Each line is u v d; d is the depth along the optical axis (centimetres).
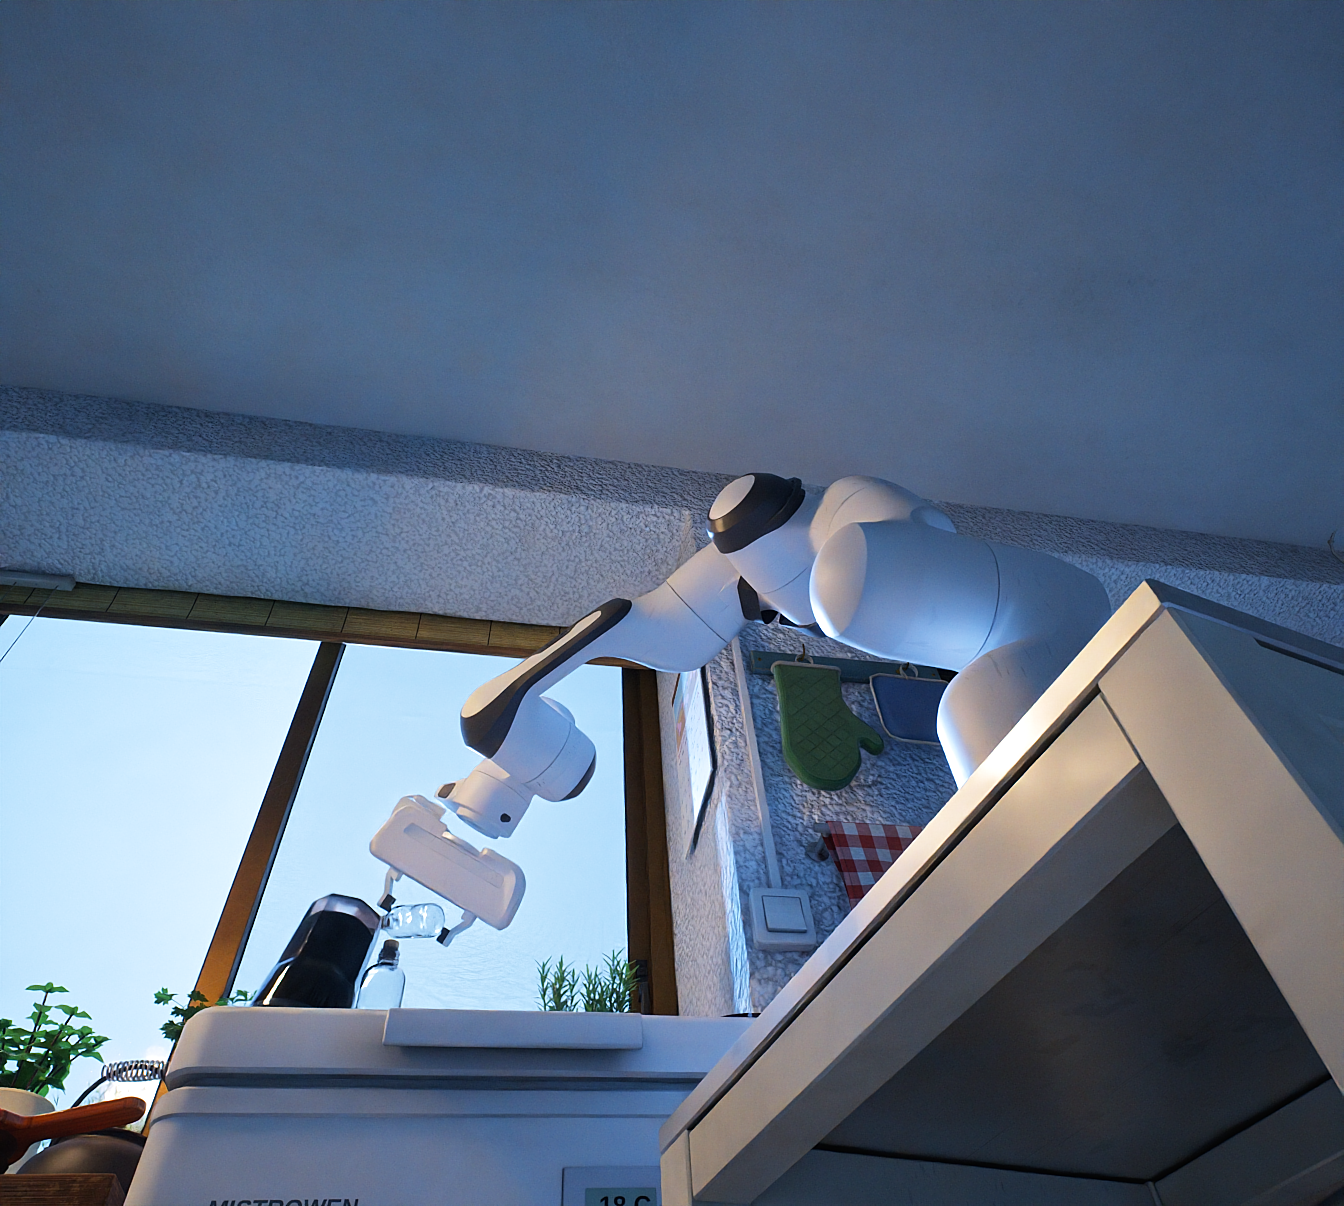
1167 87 174.5
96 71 160.4
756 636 173.4
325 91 164.8
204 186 172.8
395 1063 73.7
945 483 225.5
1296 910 24.3
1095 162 181.9
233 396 198.4
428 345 194.7
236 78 162.5
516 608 217.6
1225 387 215.0
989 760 37.4
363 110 167.0
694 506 205.7
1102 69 171.9
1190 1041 51.4
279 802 180.2
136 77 161.4
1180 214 189.4
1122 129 178.5
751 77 168.4
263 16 157.3
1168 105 176.5
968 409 213.5
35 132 165.3
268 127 167.6
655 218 182.3
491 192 177.1
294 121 167.3
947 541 72.4
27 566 200.5
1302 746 26.8
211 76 162.1
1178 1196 61.9
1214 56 171.9
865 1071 42.6
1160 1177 63.9
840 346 201.6
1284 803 25.4
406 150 171.5
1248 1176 58.0
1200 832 27.5
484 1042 73.0
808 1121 45.5
